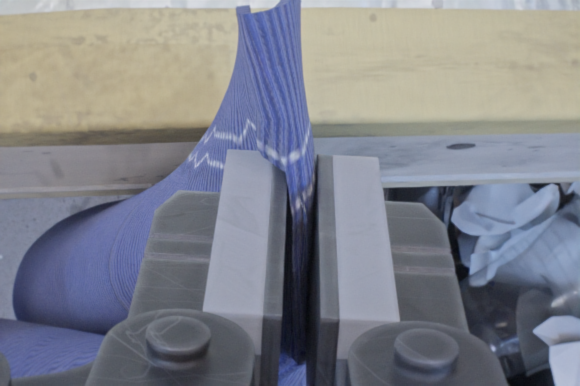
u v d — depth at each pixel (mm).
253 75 122
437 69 306
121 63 295
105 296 268
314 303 113
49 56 293
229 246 107
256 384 95
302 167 121
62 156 336
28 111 290
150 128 295
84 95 293
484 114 305
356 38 304
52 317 363
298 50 129
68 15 296
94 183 384
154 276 109
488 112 305
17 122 290
